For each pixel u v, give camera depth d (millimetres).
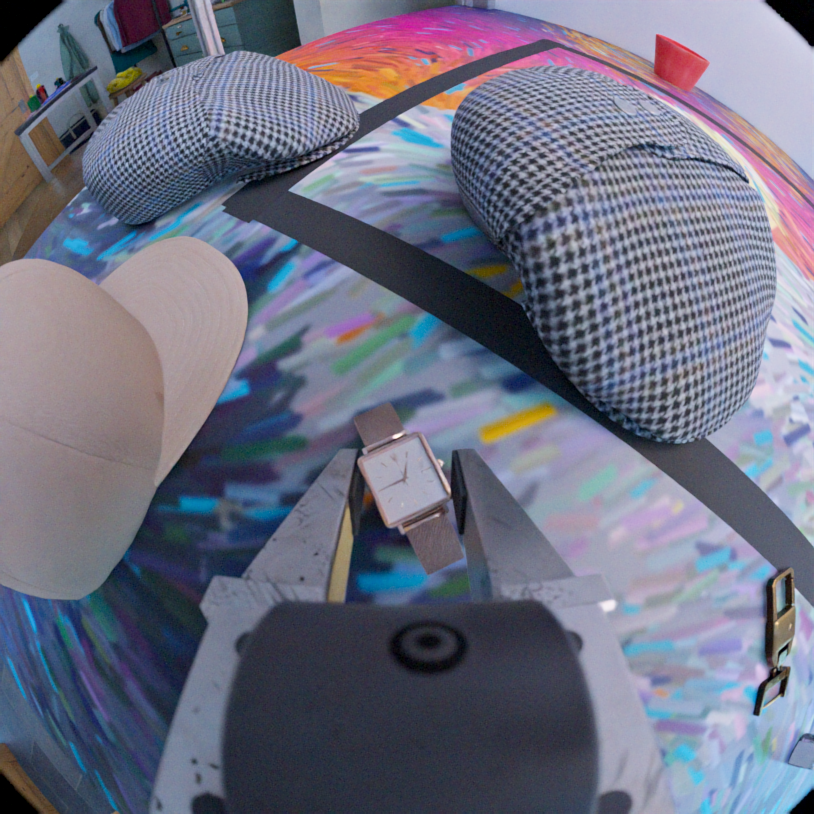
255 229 238
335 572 100
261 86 213
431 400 194
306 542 102
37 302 108
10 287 98
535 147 135
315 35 762
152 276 222
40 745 527
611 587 162
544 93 138
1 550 92
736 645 142
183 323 208
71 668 140
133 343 172
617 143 128
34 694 123
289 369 202
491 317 209
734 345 156
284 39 1324
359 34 409
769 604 143
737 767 103
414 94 303
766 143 360
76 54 1003
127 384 158
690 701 134
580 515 174
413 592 165
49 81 1017
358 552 171
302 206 244
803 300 223
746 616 147
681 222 141
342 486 131
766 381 196
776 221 262
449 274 219
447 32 405
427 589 165
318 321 211
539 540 103
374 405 194
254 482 182
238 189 257
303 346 206
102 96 1132
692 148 140
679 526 169
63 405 116
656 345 151
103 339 144
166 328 208
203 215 249
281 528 108
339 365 202
